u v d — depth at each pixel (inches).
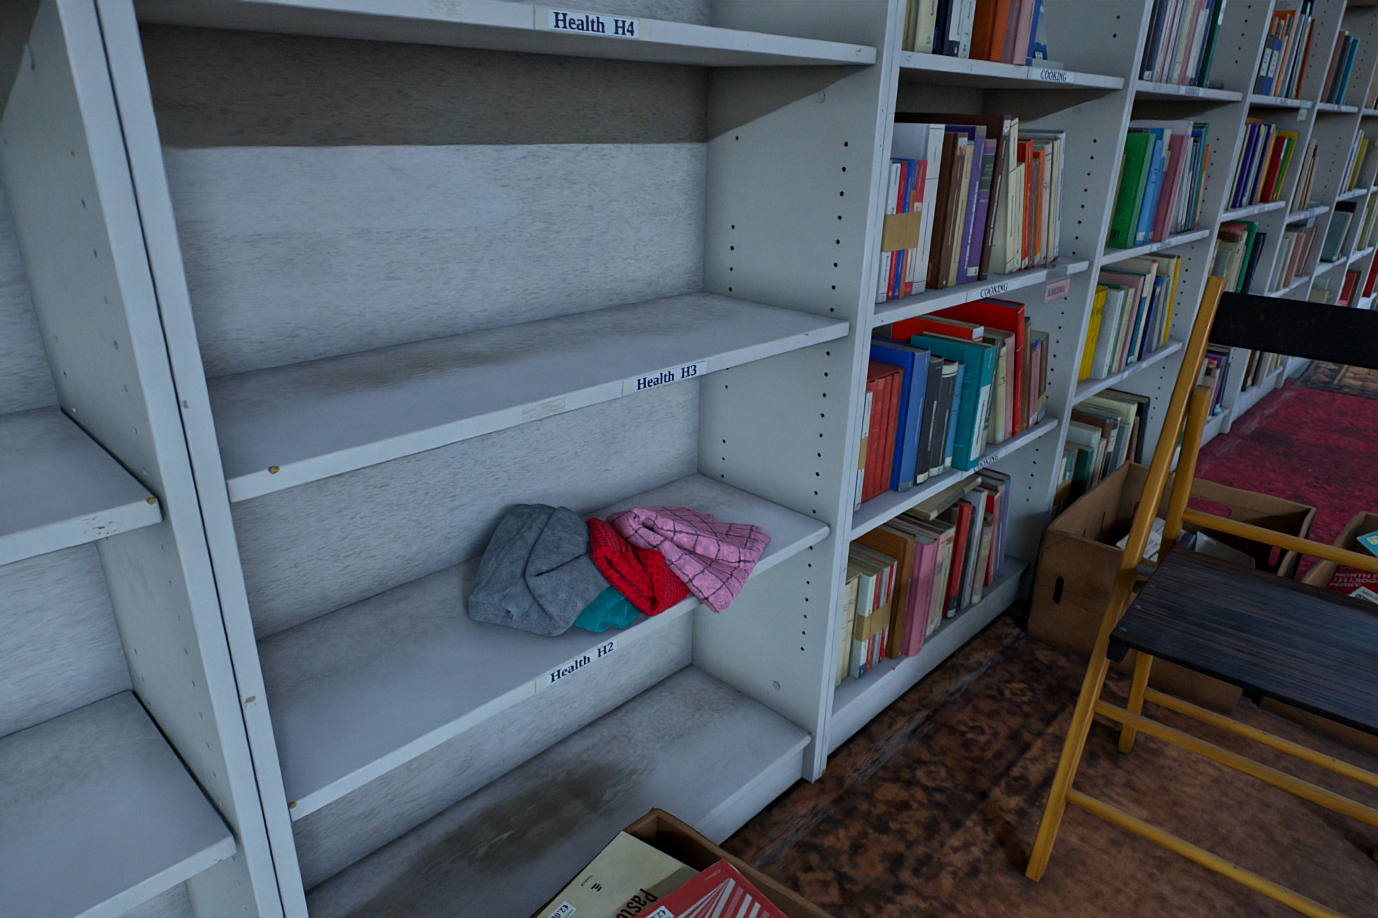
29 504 21.92
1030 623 70.70
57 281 24.63
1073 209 65.12
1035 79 50.99
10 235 26.96
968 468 58.74
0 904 24.30
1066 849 50.46
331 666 34.90
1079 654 68.59
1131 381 95.45
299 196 32.84
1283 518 74.22
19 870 25.37
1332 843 51.42
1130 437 88.80
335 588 38.56
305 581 37.41
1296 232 117.61
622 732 53.16
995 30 46.56
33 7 19.36
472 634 37.27
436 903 41.46
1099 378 76.62
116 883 25.05
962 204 51.80
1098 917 46.21
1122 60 60.38
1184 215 81.61
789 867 48.71
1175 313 90.70
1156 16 63.33
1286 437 118.36
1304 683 35.18
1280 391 138.74
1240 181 94.59
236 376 32.48
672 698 56.35
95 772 29.11
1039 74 51.11
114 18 18.80
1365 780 48.46
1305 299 134.72
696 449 54.10
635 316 43.60
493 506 43.72
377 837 44.24
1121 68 60.55
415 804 45.48
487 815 46.67
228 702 25.04
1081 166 63.97
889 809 52.98
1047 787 55.10
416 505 40.41
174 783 28.74
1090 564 66.14
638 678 56.31
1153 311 81.46
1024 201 56.82
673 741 52.52
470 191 37.94
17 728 30.92
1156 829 44.76
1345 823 52.92
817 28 41.04
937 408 55.76
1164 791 55.05
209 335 31.91
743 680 56.79
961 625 68.38
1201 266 87.96
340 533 37.98
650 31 29.77
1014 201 55.80
